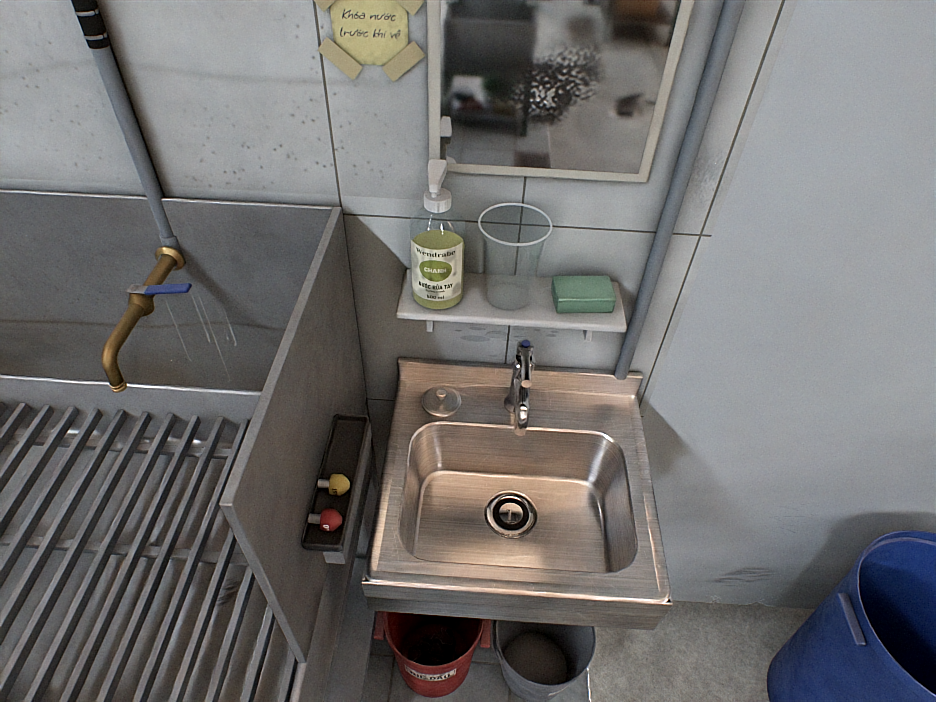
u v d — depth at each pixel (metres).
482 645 1.347
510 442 1.040
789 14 0.644
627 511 0.928
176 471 1.091
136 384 1.124
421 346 1.036
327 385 0.818
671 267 0.888
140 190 0.850
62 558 1.050
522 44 0.669
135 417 1.190
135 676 0.923
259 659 0.863
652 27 0.649
